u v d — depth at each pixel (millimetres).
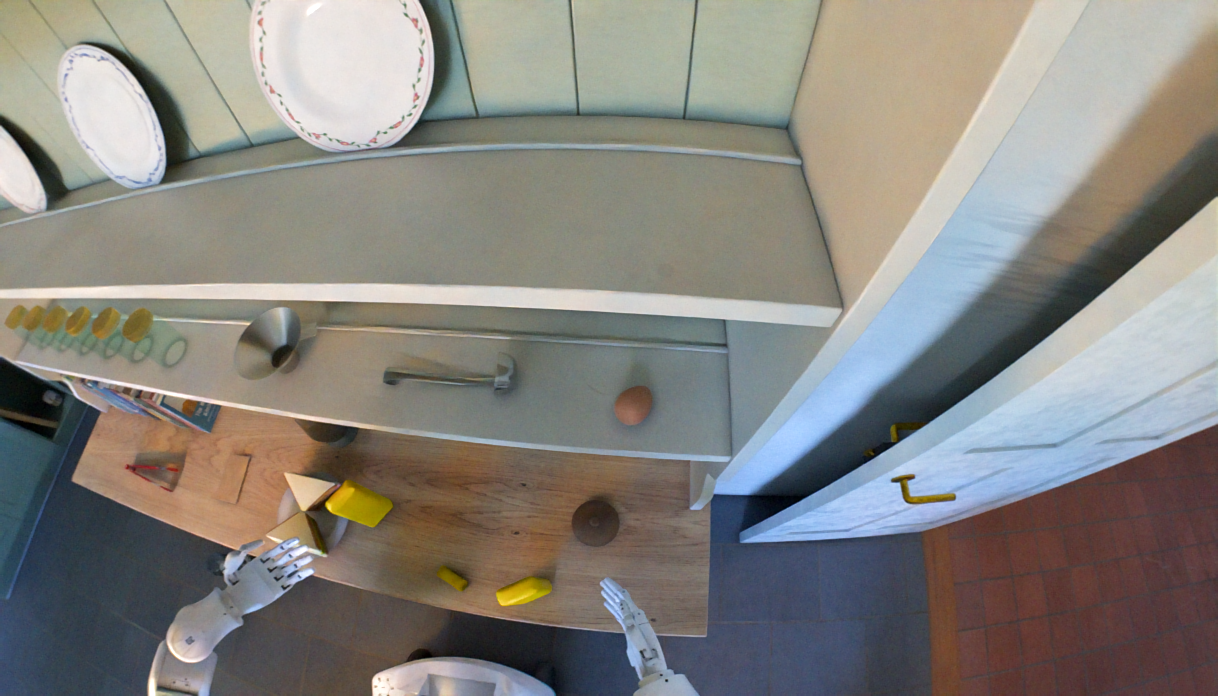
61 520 1588
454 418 572
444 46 321
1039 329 572
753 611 1446
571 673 1368
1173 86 216
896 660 1285
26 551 1474
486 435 559
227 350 646
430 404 584
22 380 1751
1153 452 1531
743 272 276
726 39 299
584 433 556
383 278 286
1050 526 1446
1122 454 638
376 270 291
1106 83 241
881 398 850
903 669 1263
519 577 765
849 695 1245
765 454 1213
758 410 438
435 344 632
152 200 383
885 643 1325
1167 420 488
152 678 415
